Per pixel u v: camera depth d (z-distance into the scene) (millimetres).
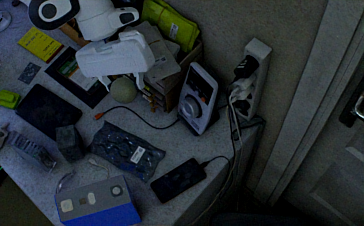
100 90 1324
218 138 1236
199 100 1144
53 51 1399
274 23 896
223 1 970
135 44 882
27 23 1475
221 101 1291
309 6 778
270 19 896
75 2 843
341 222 1513
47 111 1289
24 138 1122
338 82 872
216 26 1071
